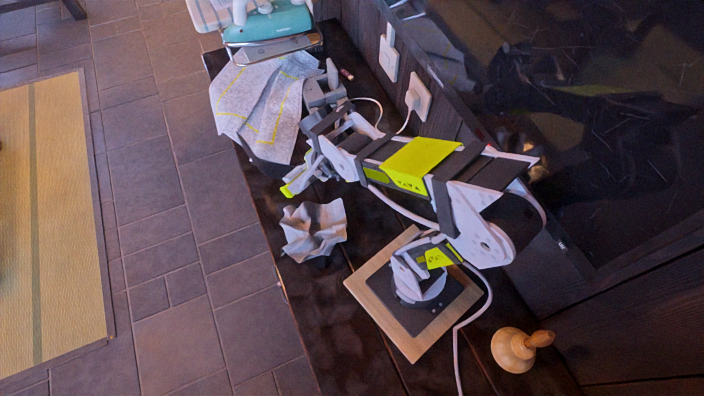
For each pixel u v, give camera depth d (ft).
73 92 6.681
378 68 3.393
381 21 2.986
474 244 1.301
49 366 4.477
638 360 1.739
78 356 4.537
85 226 5.387
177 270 5.091
